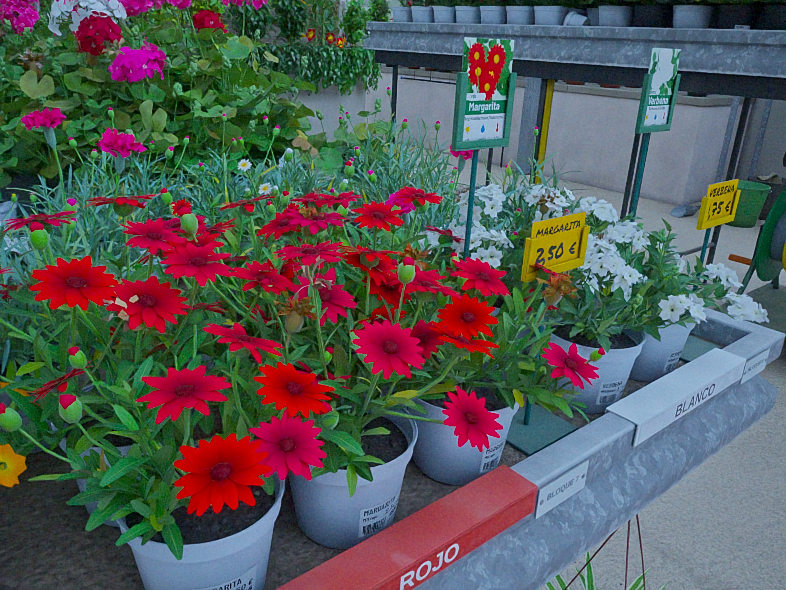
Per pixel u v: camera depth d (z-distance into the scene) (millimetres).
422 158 1269
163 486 363
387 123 1243
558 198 771
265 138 1242
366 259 522
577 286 721
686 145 4412
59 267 409
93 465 403
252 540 410
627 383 778
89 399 405
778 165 4713
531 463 565
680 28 2047
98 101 1157
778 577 1335
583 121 4973
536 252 585
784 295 2523
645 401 670
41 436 446
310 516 496
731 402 821
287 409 366
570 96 5015
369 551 457
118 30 1041
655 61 806
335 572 438
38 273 401
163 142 995
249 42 1260
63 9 1048
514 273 745
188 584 406
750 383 862
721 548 1406
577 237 621
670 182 4548
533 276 587
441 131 6141
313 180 1101
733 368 756
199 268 438
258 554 428
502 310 626
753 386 862
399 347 408
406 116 6468
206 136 1097
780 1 1880
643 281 785
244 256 694
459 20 2784
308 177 1087
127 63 996
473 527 488
